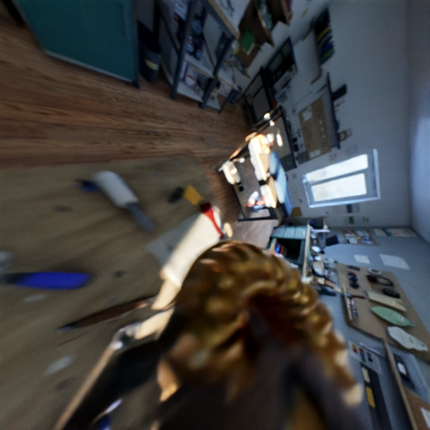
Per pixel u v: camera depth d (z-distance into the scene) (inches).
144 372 2.15
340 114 81.89
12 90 26.09
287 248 109.32
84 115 33.83
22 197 8.52
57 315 8.85
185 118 60.89
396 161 74.99
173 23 41.25
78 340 9.35
